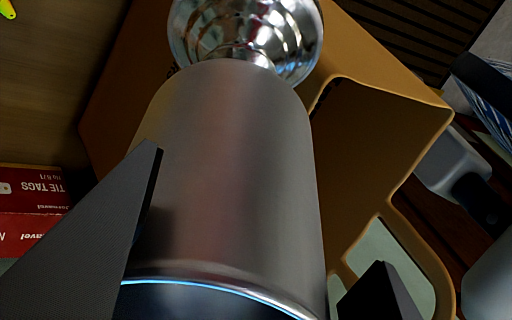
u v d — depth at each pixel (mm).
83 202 116
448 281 414
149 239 144
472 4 1902
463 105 2231
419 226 1279
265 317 200
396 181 458
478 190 700
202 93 193
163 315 202
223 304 209
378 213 468
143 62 535
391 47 1868
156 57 518
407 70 450
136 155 140
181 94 197
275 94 202
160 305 204
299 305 137
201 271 132
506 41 2102
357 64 397
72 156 654
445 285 415
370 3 1718
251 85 199
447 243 1297
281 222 158
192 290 212
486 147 2047
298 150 190
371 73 396
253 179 164
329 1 520
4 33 537
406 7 1788
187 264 135
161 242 142
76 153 654
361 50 435
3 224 574
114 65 581
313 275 156
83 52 582
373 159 478
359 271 1012
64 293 96
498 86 517
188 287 212
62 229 107
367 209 477
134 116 535
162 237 144
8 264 666
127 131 542
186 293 211
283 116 196
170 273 131
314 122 535
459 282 1161
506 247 630
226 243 143
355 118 498
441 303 416
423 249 432
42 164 644
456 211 1468
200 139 174
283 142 185
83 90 608
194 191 156
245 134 178
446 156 714
